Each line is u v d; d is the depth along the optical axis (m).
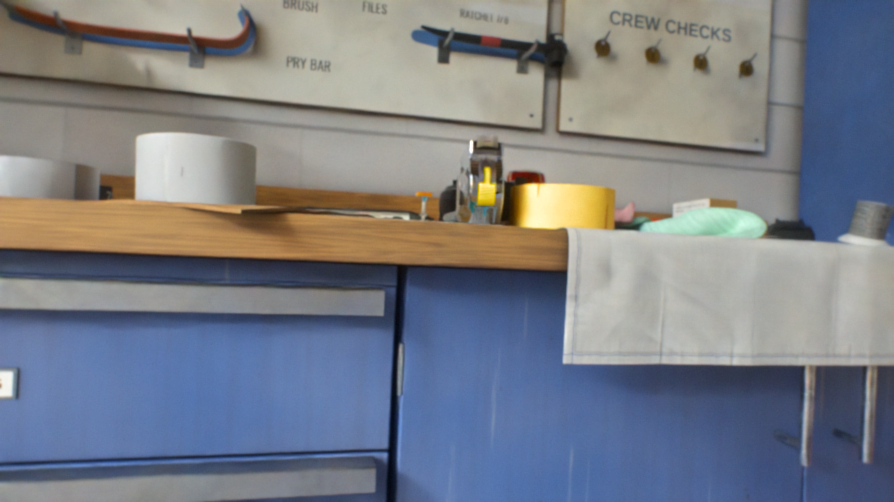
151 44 1.020
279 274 0.518
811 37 1.335
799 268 0.595
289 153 1.097
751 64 1.289
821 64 1.305
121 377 0.488
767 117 1.352
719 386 0.628
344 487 0.508
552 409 0.582
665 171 1.289
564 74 1.207
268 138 1.088
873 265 0.618
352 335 0.534
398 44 1.124
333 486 0.505
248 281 0.513
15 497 0.448
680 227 0.722
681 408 0.617
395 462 0.559
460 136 1.176
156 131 1.042
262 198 1.067
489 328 0.565
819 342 0.602
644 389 0.606
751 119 1.318
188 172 0.726
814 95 1.320
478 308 0.562
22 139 0.992
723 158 1.325
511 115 1.180
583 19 1.216
